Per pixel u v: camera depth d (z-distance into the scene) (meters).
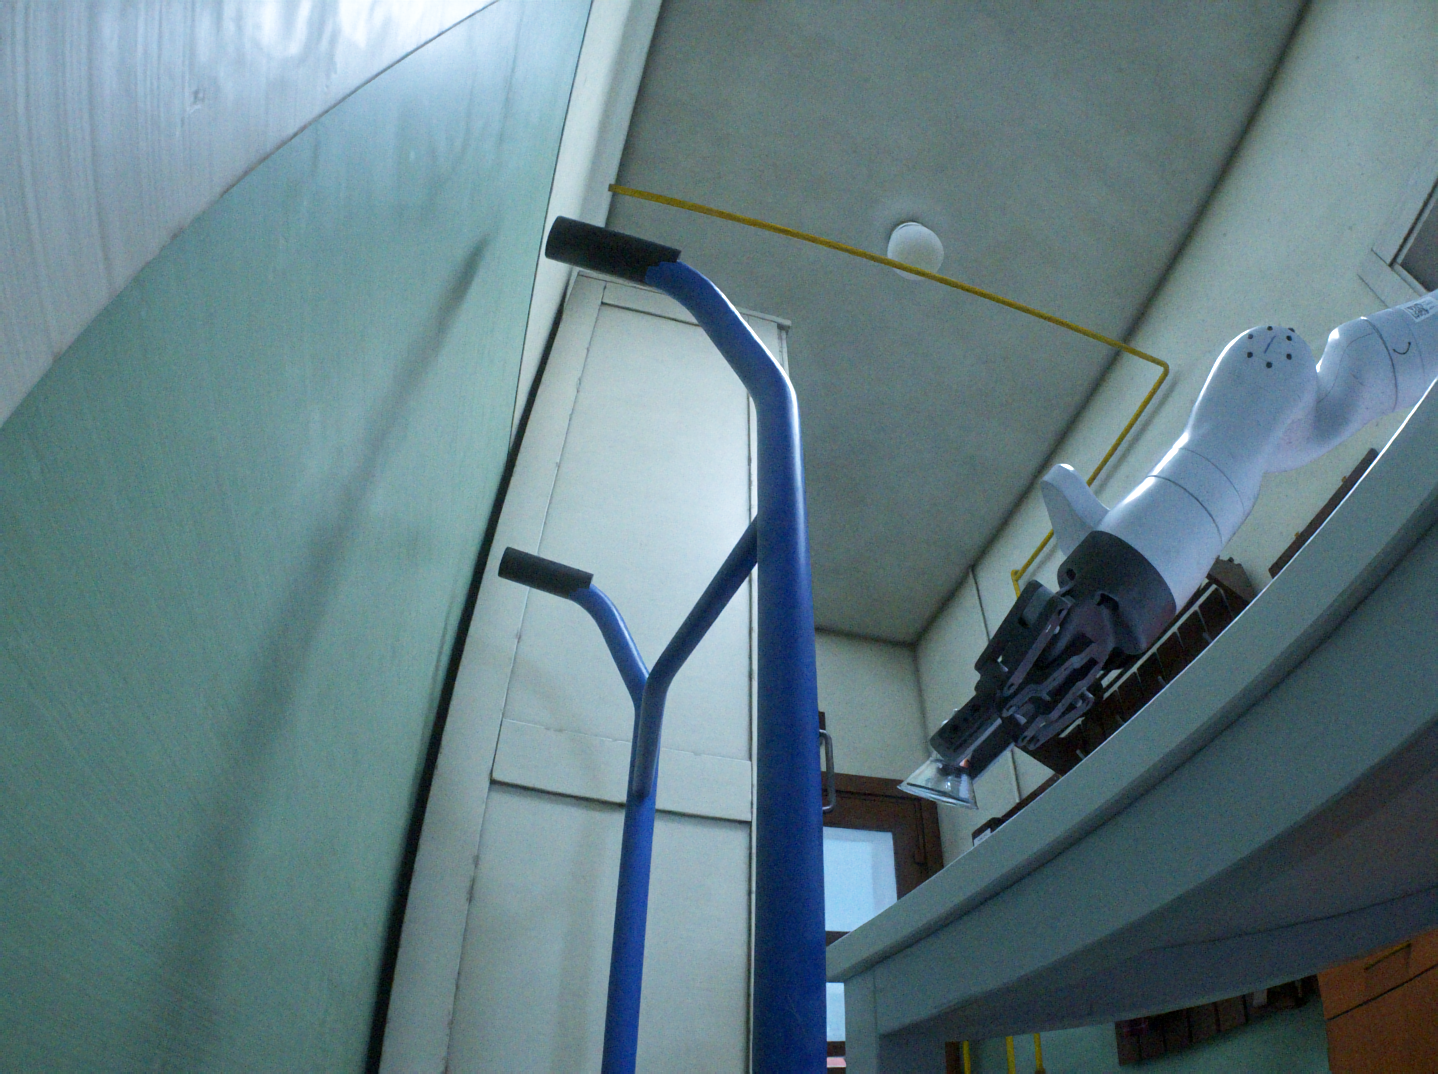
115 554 0.137
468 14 0.252
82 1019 0.113
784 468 0.404
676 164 2.196
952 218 2.275
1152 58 1.820
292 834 0.298
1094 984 0.427
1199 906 0.226
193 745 0.189
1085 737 2.297
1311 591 0.186
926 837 3.060
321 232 0.217
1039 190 2.179
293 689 0.283
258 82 0.126
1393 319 0.385
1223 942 0.463
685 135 2.130
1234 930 0.453
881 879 2.916
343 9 0.151
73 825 0.122
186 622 0.178
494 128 0.419
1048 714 0.435
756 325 1.415
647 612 0.925
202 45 0.101
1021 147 2.086
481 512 0.860
